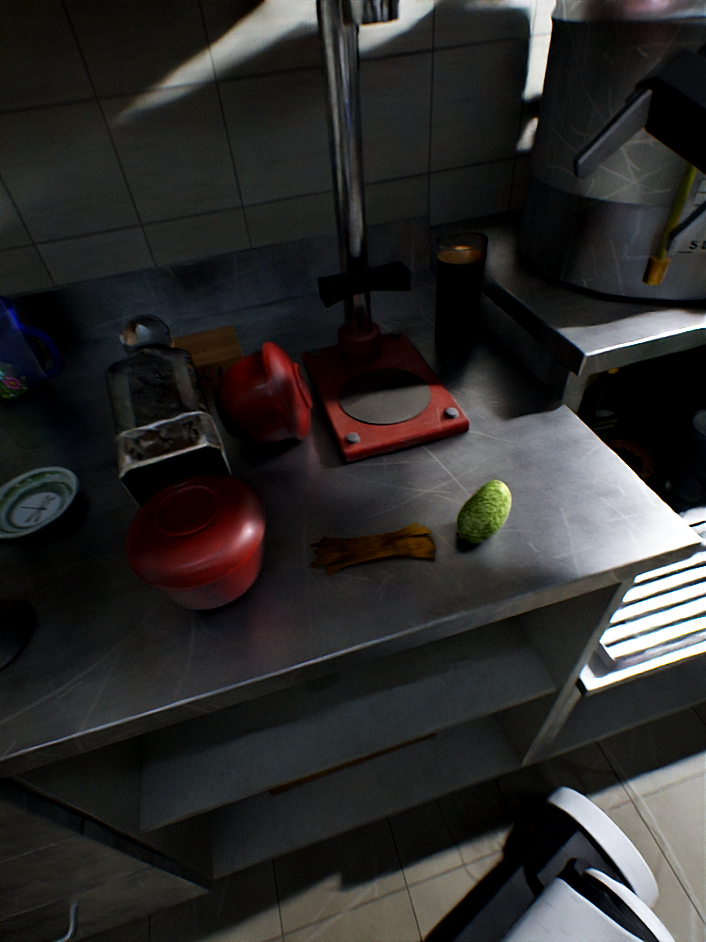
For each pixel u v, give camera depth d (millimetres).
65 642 413
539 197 628
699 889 924
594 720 1037
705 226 345
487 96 729
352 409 573
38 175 648
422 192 794
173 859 758
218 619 416
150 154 666
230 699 384
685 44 439
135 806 666
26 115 607
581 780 1062
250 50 623
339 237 548
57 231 695
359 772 1007
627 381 1186
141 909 831
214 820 969
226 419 521
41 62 580
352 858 1001
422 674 773
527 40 697
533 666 767
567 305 602
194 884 817
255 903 965
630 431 1062
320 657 385
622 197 533
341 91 451
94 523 507
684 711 1140
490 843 999
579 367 538
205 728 744
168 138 660
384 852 1004
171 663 392
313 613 412
